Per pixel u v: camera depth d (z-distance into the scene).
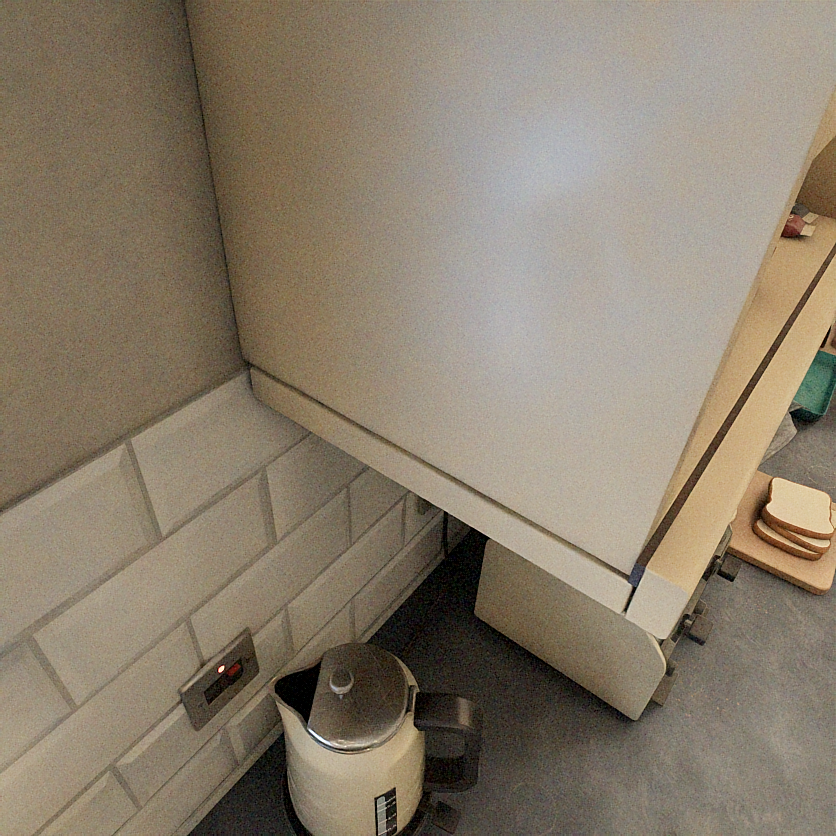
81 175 0.342
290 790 0.707
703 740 0.849
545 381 0.324
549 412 0.332
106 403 0.416
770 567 1.055
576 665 0.870
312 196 0.359
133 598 0.503
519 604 0.880
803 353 0.505
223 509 0.548
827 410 1.401
